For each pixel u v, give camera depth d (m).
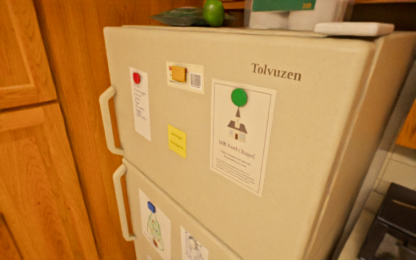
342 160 0.377
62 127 0.856
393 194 0.807
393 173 0.940
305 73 0.310
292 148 0.356
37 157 0.830
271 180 0.404
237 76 0.395
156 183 0.766
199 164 0.552
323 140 0.317
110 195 1.136
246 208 0.472
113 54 0.733
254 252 0.493
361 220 0.980
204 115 0.488
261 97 0.371
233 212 0.507
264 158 0.401
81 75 0.863
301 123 0.334
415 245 0.645
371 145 0.669
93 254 1.155
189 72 0.484
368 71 0.289
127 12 0.908
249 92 0.386
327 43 0.283
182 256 0.776
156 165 0.728
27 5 0.677
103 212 1.140
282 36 0.331
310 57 0.300
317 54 0.292
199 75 0.464
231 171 0.474
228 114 0.435
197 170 0.565
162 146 0.663
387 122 0.825
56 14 0.749
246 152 0.428
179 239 0.756
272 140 0.379
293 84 0.326
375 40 0.300
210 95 0.457
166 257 0.890
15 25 0.674
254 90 0.377
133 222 1.083
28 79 0.742
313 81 0.305
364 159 0.656
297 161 0.356
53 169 0.889
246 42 0.364
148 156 0.753
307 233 0.386
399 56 0.457
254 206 0.453
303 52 0.304
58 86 0.821
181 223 0.712
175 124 0.580
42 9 0.720
